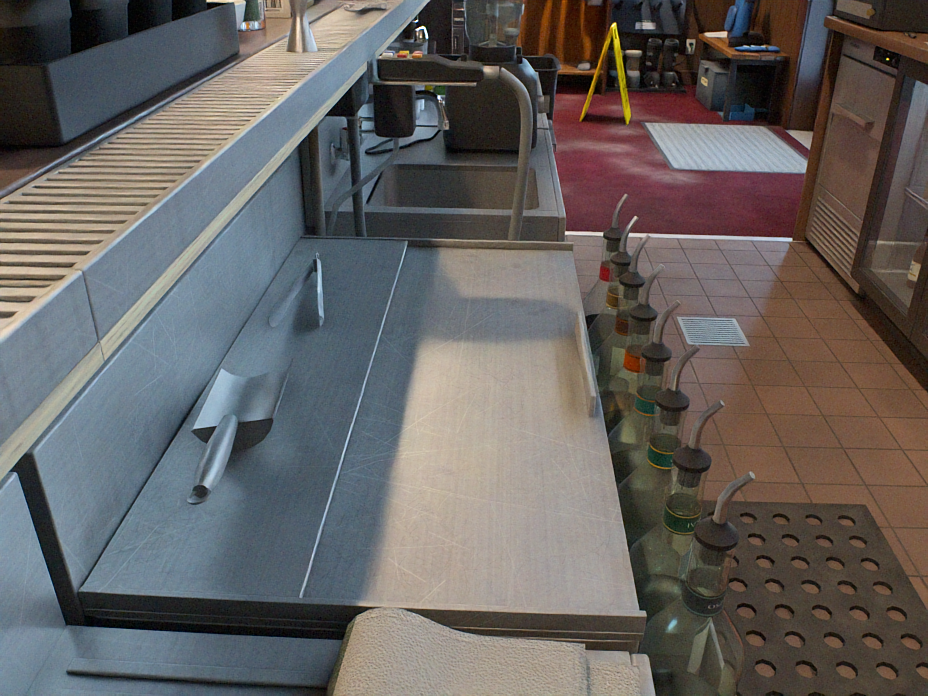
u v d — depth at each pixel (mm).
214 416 799
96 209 480
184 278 808
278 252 1153
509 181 1699
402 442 800
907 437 2170
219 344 916
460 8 6074
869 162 2848
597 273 3139
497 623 599
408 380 905
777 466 2052
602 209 3816
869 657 1504
